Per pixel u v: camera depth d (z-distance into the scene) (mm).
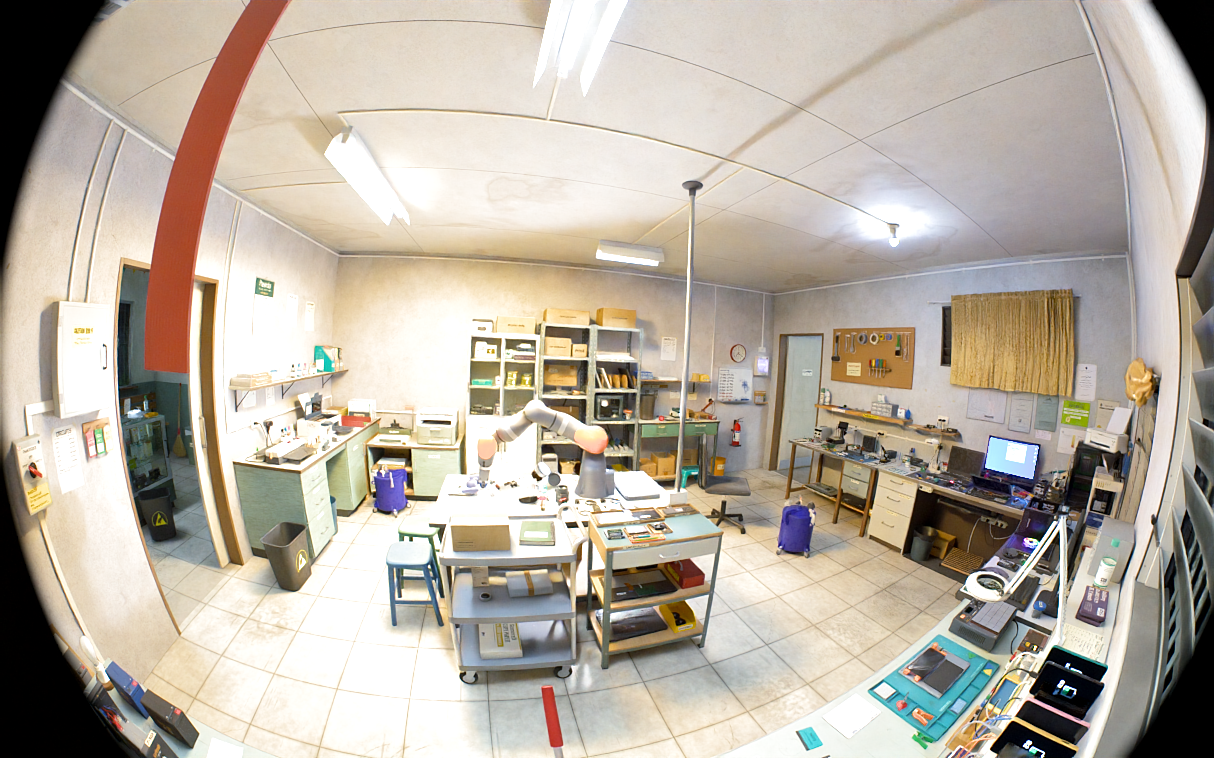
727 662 1712
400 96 1178
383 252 3798
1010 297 2159
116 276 605
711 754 1083
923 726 501
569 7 792
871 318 3823
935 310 3012
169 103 520
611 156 1856
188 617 864
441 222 2934
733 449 5426
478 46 969
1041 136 766
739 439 5318
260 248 2034
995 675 545
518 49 1011
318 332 3298
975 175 1294
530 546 1596
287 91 901
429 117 1379
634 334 4849
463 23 842
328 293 3471
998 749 157
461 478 2460
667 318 4982
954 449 2641
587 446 2319
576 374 4469
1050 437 1787
